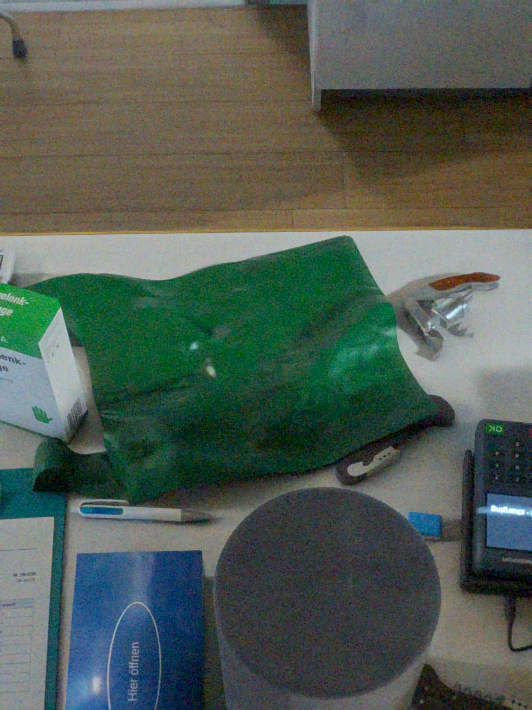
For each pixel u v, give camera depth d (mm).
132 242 1271
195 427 1098
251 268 1239
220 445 1092
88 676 904
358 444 1087
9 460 1095
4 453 1100
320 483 1076
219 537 1041
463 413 1124
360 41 2321
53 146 2446
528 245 1263
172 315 1178
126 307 1173
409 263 1248
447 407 1113
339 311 1195
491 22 2281
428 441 1104
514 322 1195
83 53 2645
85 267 1249
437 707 927
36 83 2579
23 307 969
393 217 2302
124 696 893
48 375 1001
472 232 1276
